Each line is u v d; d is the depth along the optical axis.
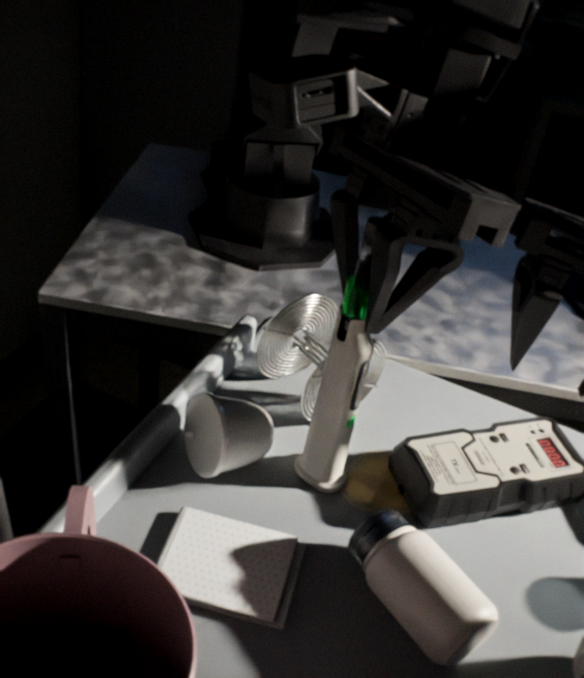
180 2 1.590
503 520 0.542
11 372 2.043
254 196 0.927
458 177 0.401
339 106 0.364
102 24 1.703
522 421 0.585
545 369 0.855
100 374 2.153
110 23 1.693
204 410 0.525
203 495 0.524
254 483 0.540
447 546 0.516
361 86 0.383
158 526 0.497
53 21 1.646
